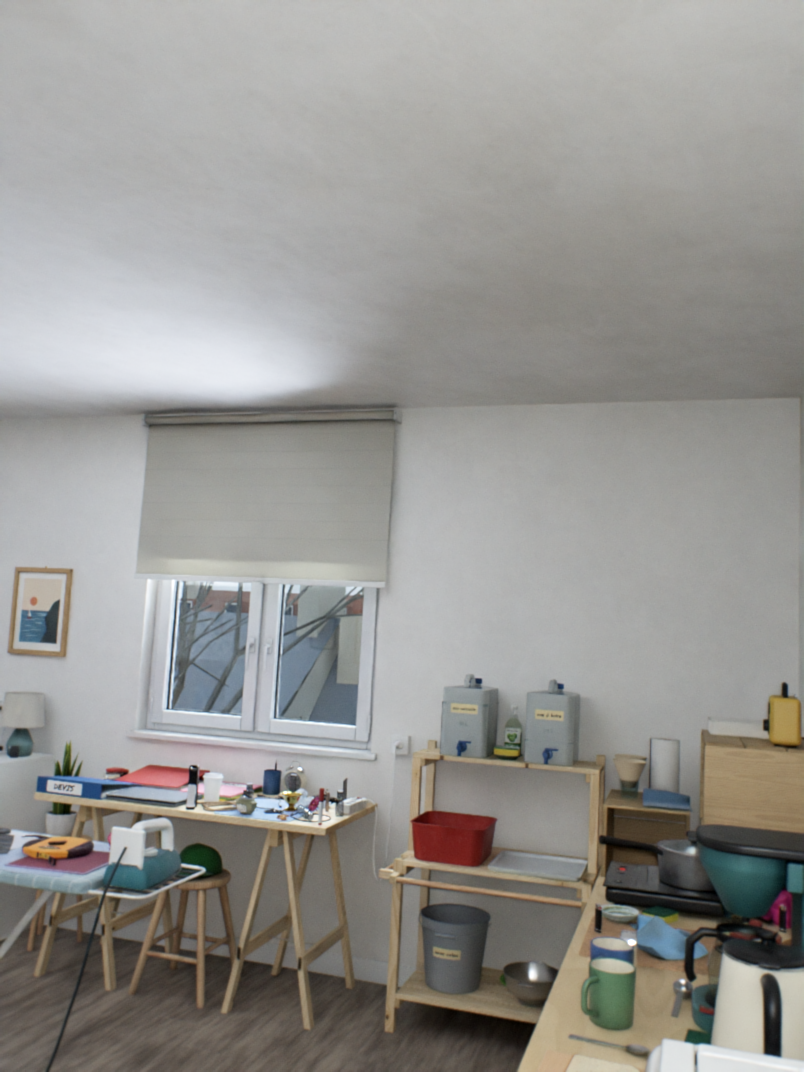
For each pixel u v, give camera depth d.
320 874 3.996
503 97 1.765
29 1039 3.161
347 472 4.145
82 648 4.501
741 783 2.599
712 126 1.823
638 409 3.833
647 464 3.794
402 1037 3.340
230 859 4.131
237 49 1.664
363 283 2.724
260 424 4.313
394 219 2.300
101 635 4.478
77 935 4.160
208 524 4.322
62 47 1.686
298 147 1.986
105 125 1.941
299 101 1.815
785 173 1.983
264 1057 3.122
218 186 2.179
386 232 2.376
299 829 3.406
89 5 1.567
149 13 1.579
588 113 1.802
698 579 3.677
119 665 4.427
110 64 1.729
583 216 2.230
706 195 2.096
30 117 1.926
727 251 2.378
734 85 1.689
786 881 1.537
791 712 2.612
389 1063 3.128
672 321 2.896
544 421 3.947
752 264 2.448
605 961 1.641
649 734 3.660
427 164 2.027
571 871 3.400
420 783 3.659
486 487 3.988
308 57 1.676
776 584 3.588
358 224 2.339
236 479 4.311
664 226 2.259
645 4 1.492
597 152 1.941
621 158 1.959
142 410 4.469
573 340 3.123
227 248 2.529
